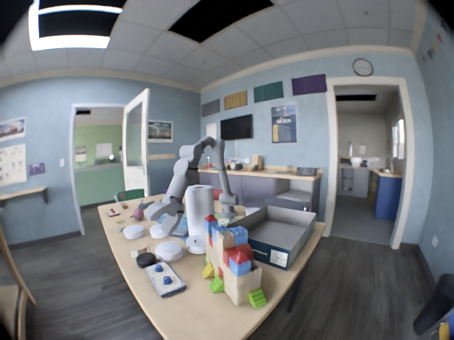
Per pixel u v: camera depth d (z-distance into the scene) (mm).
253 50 1887
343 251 1628
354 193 4207
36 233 1191
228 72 2625
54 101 1263
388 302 680
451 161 520
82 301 757
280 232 758
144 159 1894
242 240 405
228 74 2708
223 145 815
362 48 1210
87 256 1411
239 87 2742
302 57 1854
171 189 557
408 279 779
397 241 1330
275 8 987
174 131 3114
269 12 1067
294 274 450
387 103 2681
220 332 260
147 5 789
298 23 1172
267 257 513
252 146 2762
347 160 4509
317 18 999
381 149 3762
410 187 1205
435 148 839
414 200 1177
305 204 2257
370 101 2949
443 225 600
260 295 351
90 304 769
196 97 3386
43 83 976
